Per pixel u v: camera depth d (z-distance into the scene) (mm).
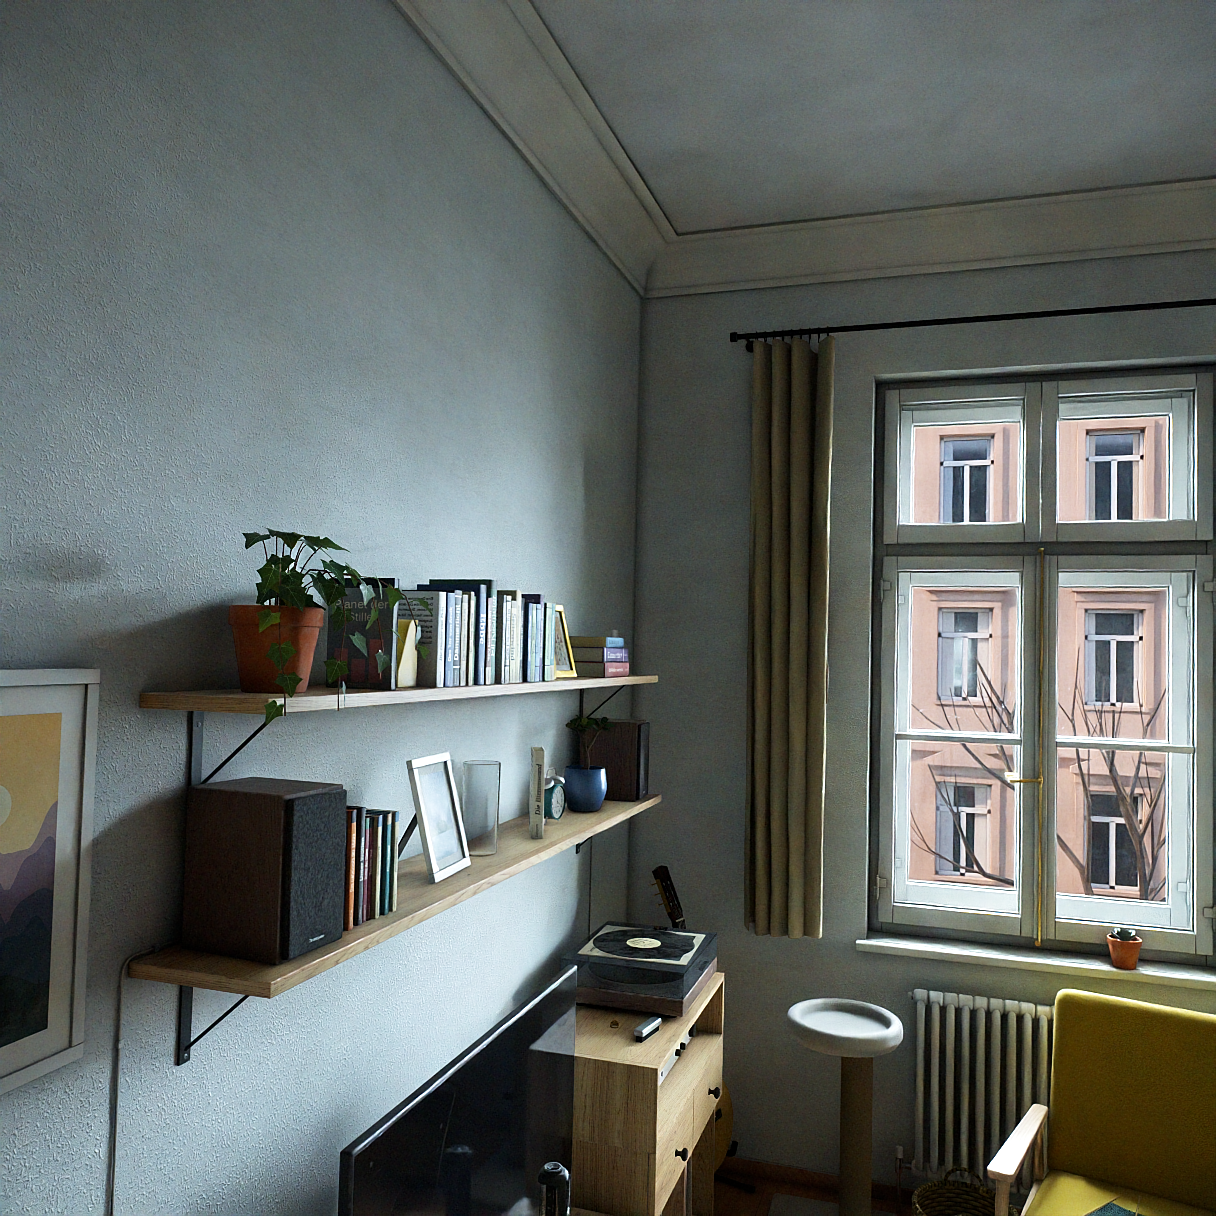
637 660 3783
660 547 3775
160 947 1499
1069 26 2386
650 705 3760
